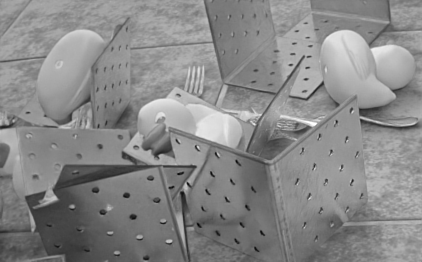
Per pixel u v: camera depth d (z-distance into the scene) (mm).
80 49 806
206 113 739
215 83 908
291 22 997
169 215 648
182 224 725
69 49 809
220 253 697
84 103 822
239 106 866
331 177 670
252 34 923
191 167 647
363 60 797
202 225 705
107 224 641
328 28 969
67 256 651
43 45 1036
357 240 691
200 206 691
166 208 643
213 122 712
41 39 1050
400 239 687
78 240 644
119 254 662
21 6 1144
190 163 664
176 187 667
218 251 699
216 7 857
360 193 711
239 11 892
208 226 701
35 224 671
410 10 989
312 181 651
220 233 696
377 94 800
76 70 803
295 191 638
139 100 900
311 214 664
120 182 621
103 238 648
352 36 815
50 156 706
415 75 875
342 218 701
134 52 987
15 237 744
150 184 628
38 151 703
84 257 655
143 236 655
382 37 945
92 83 768
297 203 644
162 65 953
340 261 675
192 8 1060
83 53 806
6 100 939
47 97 806
